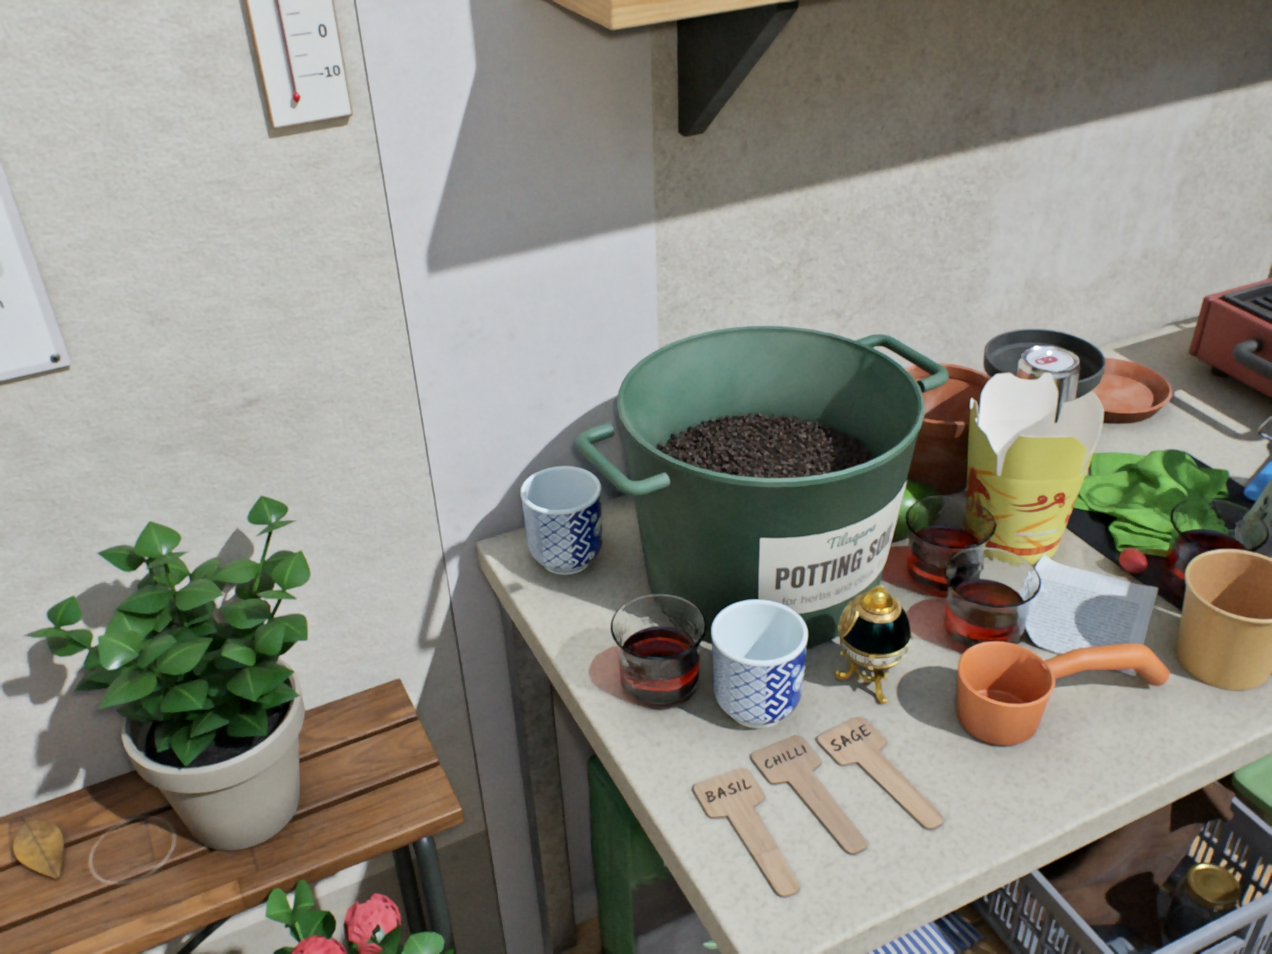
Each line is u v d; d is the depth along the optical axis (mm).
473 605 1254
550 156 1035
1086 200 1358
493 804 1426
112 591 1058
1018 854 862
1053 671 941
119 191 893
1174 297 1517
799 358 1124
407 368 1077
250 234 953
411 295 1042
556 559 1117
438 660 1271
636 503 1048
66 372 943
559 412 1177
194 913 1009
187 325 967
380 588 1188
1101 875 1482
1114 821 904
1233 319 1342
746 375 1138
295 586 950
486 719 1348
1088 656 944
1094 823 891
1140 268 1460
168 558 910
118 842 1074
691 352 1114
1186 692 985
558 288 1105
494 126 998
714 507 944
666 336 1189
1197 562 996
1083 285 1429
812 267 1228
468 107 980
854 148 1176
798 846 872
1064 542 1156
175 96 878
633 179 1083
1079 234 1381
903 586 1111
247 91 898
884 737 952
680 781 926
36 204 873
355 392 1065
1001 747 943
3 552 995
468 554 1216
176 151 897
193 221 928
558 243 1081
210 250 945
